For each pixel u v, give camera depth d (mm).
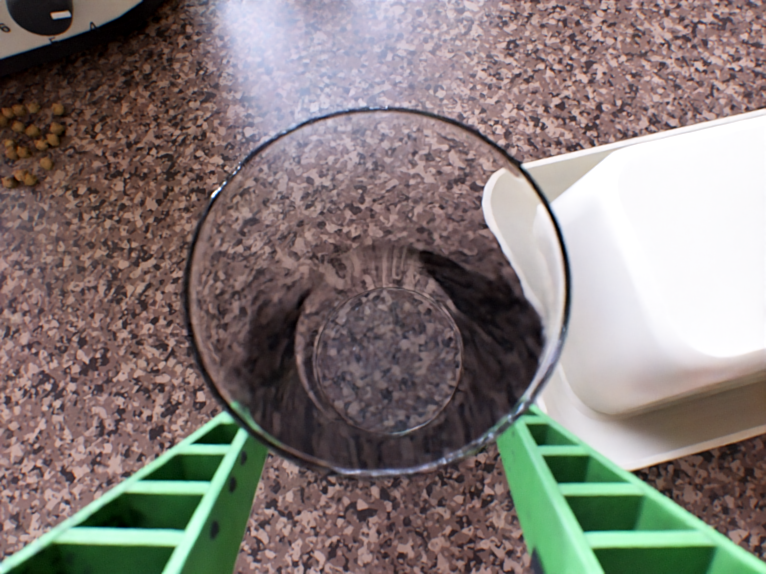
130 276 194
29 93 224
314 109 214
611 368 142
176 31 231
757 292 120
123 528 80
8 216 205
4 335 189
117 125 216
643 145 134
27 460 174
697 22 220
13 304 193
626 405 153
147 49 228
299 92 217
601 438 160
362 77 218
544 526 81
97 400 180
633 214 127
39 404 180
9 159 213
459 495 166
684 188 129
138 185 206
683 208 127
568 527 71
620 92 210
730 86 209
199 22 232
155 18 234
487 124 208
